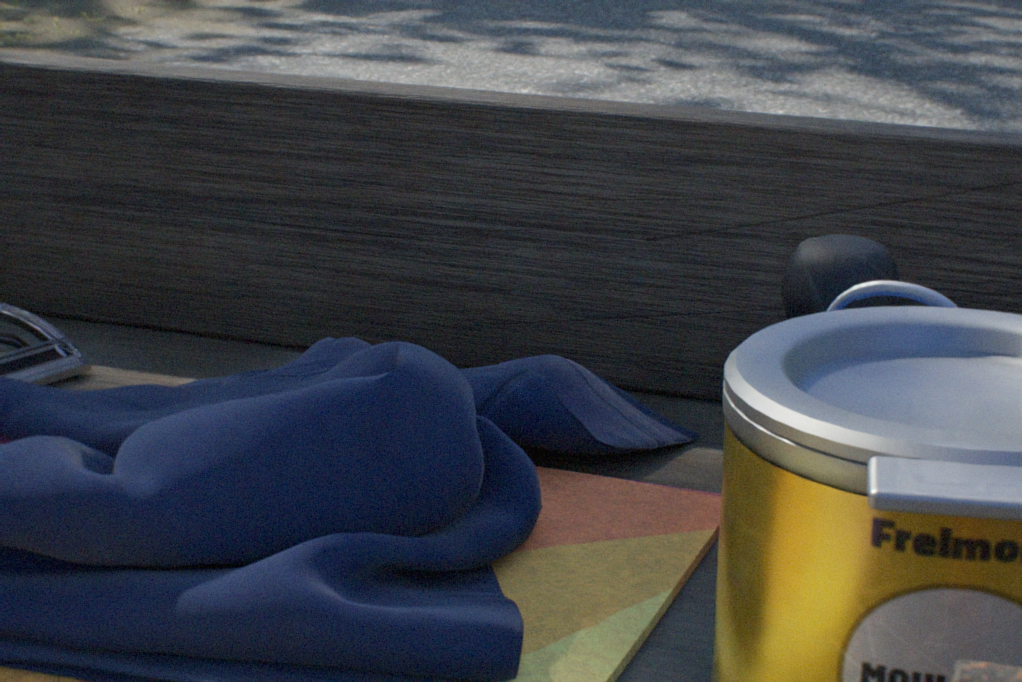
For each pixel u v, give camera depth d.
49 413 0.551
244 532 0.447
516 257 0.634
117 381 0.636
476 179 0.631
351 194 0.647
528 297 0.636
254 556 0.452
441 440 0.467
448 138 0.630
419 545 0.460
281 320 0.668
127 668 0.430
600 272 0.626
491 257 0.637
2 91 0.680
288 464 0.449
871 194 0.590
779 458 0.366
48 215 0.687
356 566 0.444
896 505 0.333
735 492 0.384
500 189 0.629
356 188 0.646
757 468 0.374
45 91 0.674
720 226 0.608
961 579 0.352
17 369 0.616
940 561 0.352
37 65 0.673
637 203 0.615
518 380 0.553
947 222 0.585
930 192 0.584
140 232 0.677
